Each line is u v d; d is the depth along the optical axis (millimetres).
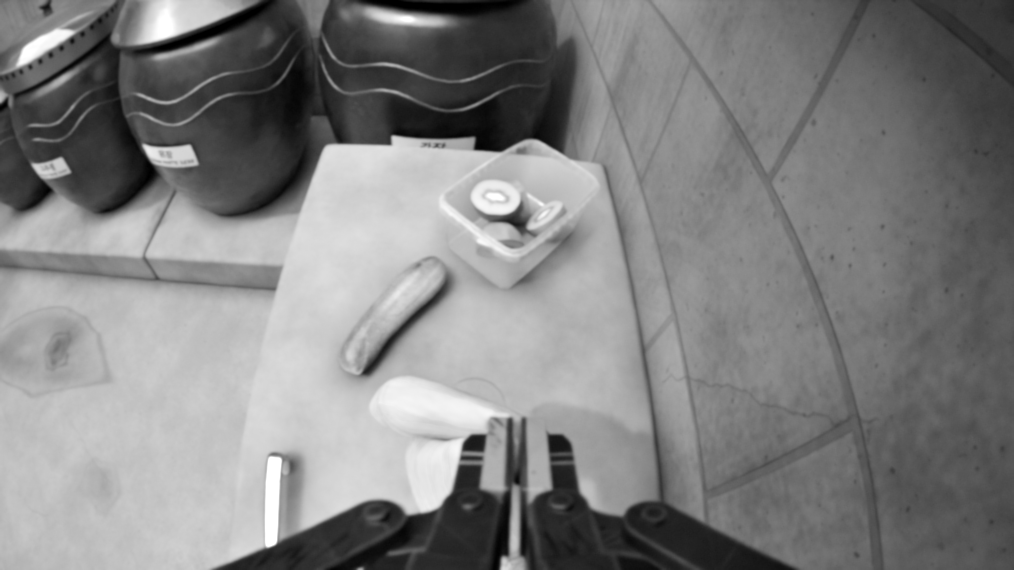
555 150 1147
